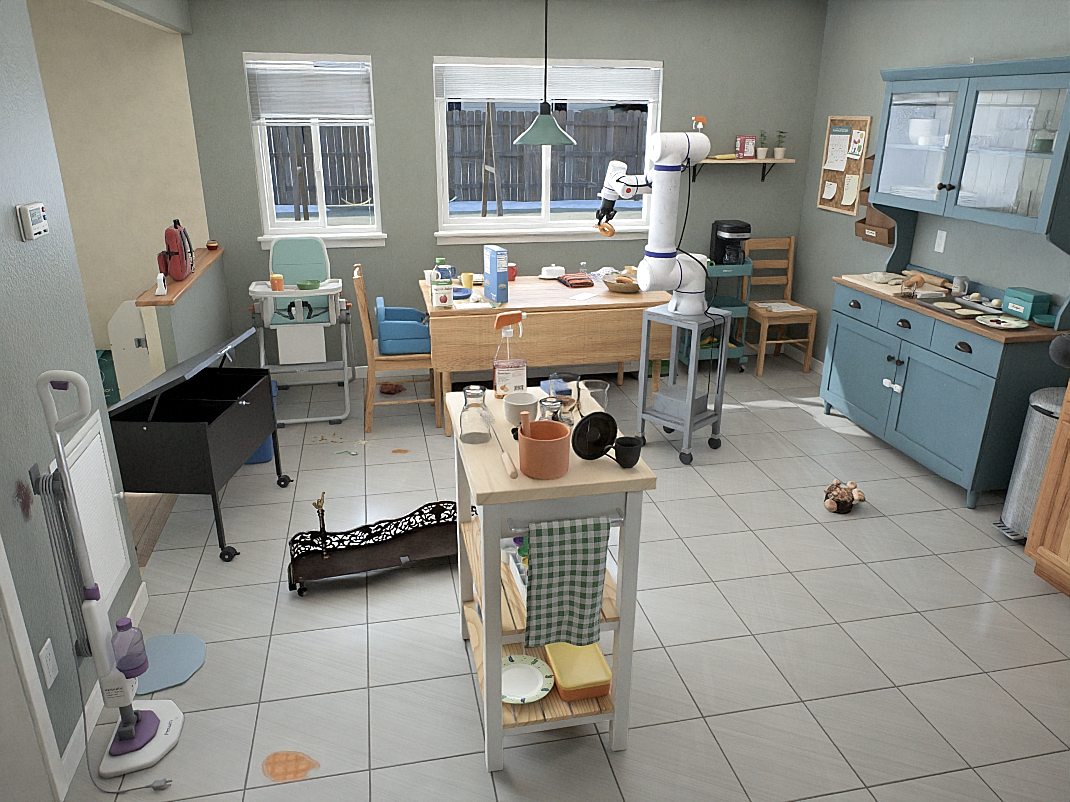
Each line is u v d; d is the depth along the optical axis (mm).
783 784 2128
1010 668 2581
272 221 4919
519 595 2153
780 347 5805
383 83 4705
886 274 4279
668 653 2638
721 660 2606
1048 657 2631
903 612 2862
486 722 2096
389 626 2765
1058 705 2418
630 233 5343
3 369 1917
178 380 2883
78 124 4447
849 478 3905
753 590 2988
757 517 3524
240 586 2993
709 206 5407
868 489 3793
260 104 4626
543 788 2110
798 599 2934
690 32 4977
